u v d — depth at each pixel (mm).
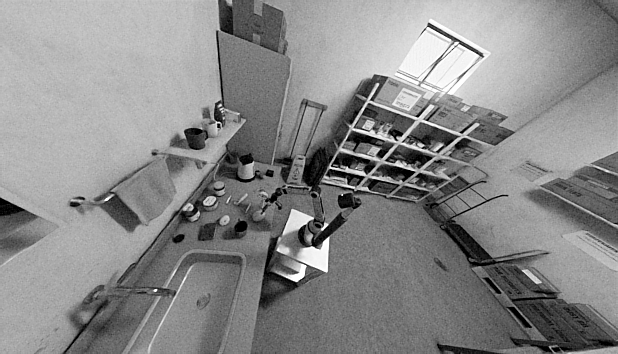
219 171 1190
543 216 2067
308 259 976
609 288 1597
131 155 482
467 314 1693
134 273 570
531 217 2158
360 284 1597
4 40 236
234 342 546
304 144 2635
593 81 1930
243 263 745
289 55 1729
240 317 600
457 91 2030
